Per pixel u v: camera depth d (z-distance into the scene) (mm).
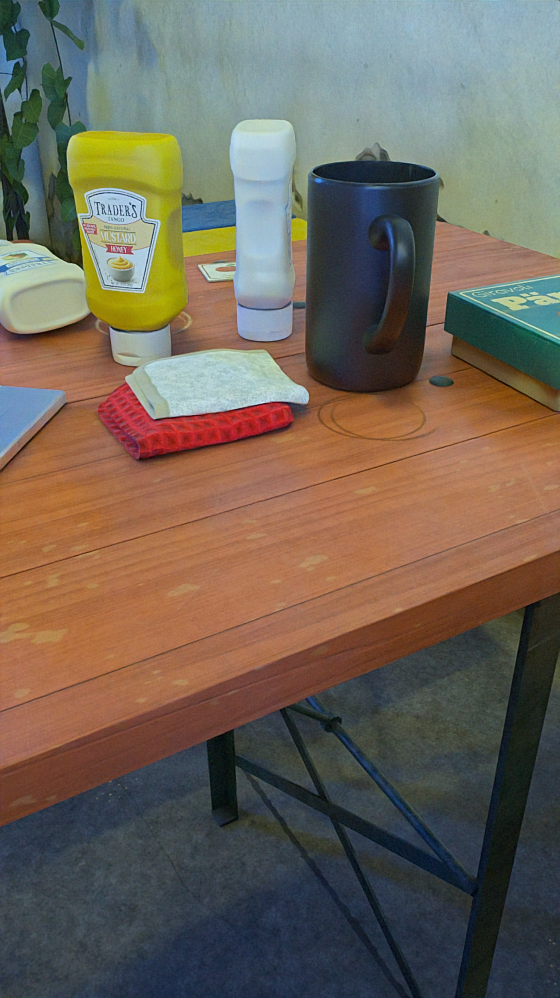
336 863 1130
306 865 1127
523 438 497
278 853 1143
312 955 1023
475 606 385
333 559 392
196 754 1290
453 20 1334
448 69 1371
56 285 622
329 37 1615
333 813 881
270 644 341
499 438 497
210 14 1969
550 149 1239
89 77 2742
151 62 2309
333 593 370
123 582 376
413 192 488
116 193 529
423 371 584
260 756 1287
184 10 2069
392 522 419
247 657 334
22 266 646
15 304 613
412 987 834
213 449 485
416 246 507
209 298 719
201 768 1267
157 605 362
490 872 597
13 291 607
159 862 1131
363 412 527
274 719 1352
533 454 480
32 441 493
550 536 408
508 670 1450
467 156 1386
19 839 1161
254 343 628
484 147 1348
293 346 623
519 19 1225
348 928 1052
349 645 352
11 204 3045
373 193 483
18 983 993
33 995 982
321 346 545
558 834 1169
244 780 1248
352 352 534
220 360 547
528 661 492
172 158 522
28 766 293
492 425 512
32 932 1047
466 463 471
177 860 1134
